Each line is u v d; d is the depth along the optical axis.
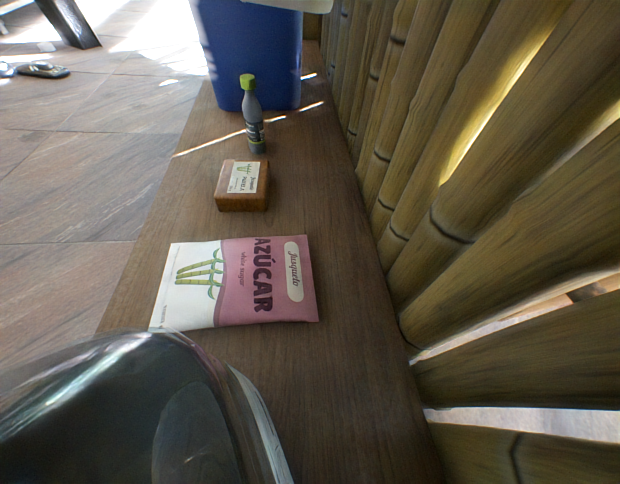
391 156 0.389
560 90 0.142
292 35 0.545
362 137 0.516
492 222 0.210
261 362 0.305
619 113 0.140
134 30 1.392
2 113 0.851
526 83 0.156
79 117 0.860
